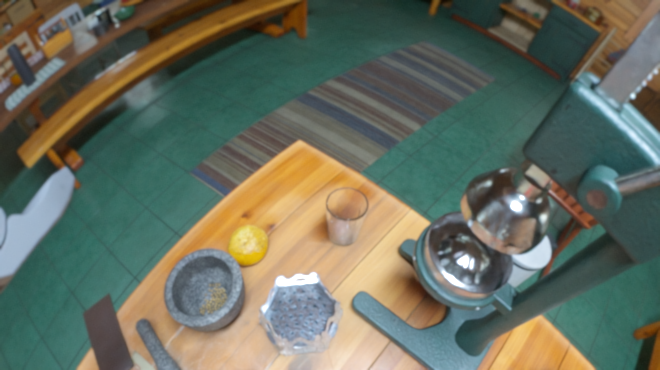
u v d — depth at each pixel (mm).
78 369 429
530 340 587
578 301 1741
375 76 1838
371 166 1653
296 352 496
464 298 370
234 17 1250
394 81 1856
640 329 1745
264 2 1332
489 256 395
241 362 488
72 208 1293
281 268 527
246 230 491
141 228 1361
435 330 528
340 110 1705
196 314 459
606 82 120
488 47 2277
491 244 277
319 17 1972
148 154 1438
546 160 185
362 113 1728
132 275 1317
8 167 1199
